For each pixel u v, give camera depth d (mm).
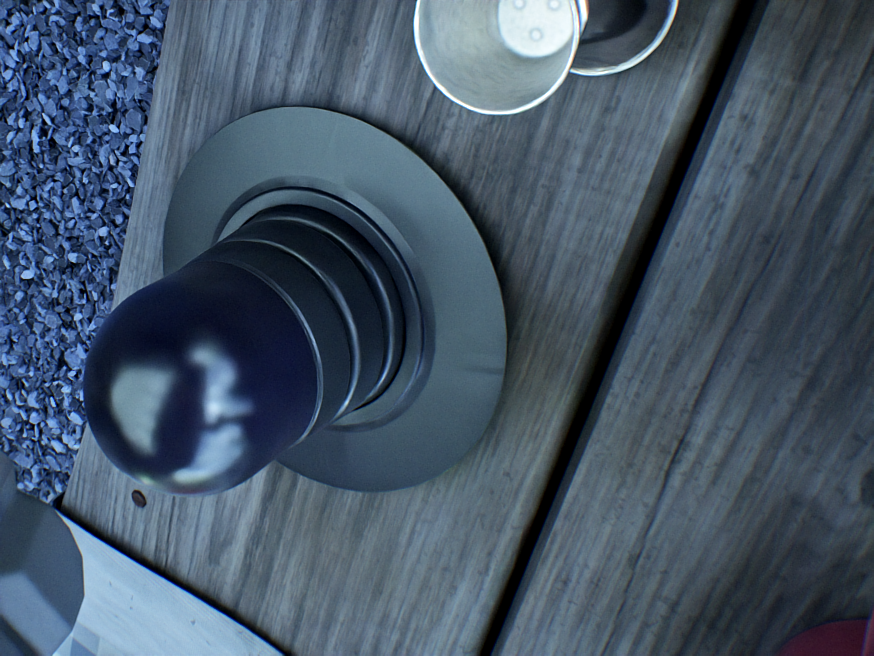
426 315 371
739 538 333
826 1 284
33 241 1672
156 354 314
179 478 318
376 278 369
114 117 1525
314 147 384
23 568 77
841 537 315
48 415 1749
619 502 354
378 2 362
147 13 1416
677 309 327
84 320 1641
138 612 505
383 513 414
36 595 78
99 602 522
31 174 1626
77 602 81
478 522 389
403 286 371
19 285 1713
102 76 1490
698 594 346
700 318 323
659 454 342
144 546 503
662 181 325
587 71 325
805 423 313
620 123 324
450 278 364
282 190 391
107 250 1595
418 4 270
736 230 311
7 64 1594
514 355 364
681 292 325
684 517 342
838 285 299
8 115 1628
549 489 385
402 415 389
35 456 1786
